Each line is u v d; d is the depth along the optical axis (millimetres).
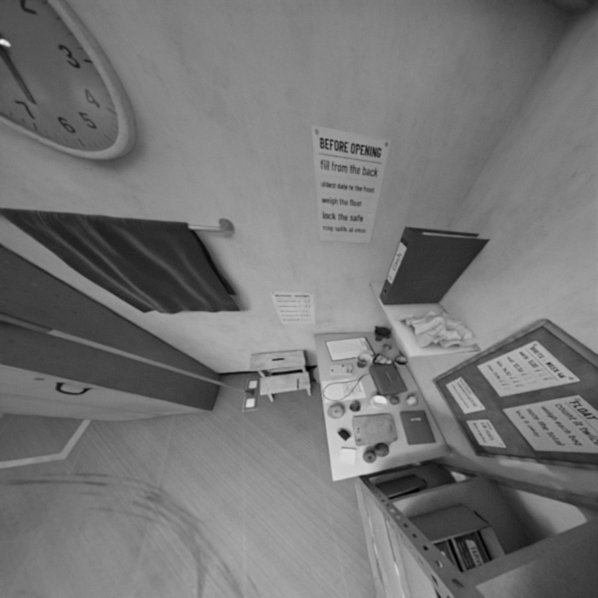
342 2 319
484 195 576
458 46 374
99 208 515
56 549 944
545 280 455
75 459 1185
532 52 394
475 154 535
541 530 538
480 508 589
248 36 333
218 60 349
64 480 1115
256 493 1190
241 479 1227
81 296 731
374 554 991
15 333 557
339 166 512
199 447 1315
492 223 563
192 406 1270
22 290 582
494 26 361
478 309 648
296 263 770
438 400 938
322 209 601
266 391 1425
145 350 974
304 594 951
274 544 1053
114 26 309
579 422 417
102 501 1077
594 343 389
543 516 528
